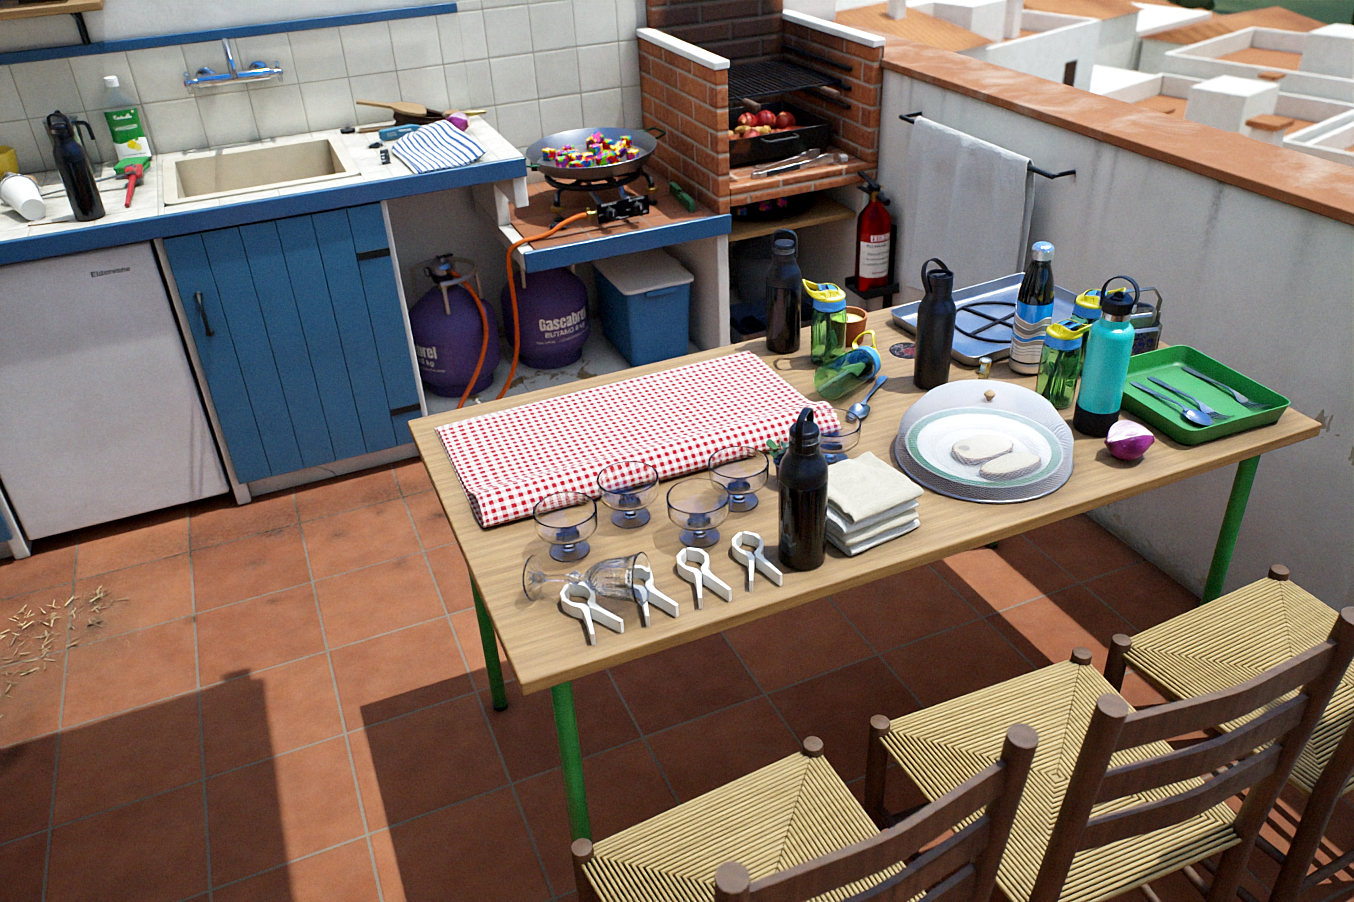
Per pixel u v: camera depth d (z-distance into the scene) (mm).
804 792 1627
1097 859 1507
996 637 2549
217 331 2898
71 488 2959
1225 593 2555
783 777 1654
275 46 3188
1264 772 1420
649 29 3566
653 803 2176
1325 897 1928
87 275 2719
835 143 3627
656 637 1508
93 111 3080
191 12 3071
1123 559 2778
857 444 1923
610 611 1560
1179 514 2630
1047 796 1605
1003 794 1181
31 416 2827
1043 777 1640
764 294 4017
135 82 3088
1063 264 2795
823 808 1600
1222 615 1922
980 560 2801
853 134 3508
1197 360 2087
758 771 1671
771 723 2347
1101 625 2568
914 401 2047
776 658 2521
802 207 3649
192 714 2451
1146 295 2555
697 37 3653
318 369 3062
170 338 2874
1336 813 2081
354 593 2802
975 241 2992
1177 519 2641
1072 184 2693
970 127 3009
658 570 1638
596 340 3878
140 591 2850
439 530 3028
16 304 2685
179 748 2363
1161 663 1826
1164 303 2510
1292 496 2310
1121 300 1792
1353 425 2134
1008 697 1778
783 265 2149
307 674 2547
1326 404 2178
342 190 2844
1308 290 2153
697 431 1962
